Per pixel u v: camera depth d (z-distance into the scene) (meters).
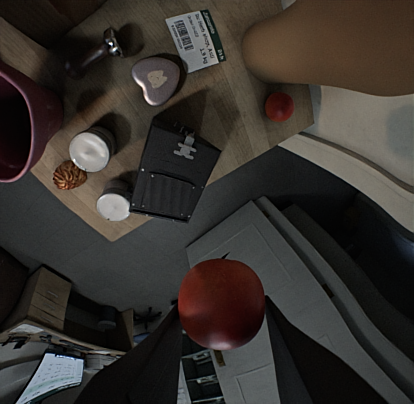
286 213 1.681
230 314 0.071
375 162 0.236
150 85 0.215
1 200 0.959
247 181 1.492
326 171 1.677
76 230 1.348
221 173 0.364
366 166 0.252
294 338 0.056
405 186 0.172
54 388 1.017
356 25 0.073
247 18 0.197
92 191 0.314
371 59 0.076
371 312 0.710
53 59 0.164
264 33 0.167
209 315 0.072
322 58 0.115
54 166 0.265
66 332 1.561
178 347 0.085
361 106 0.204
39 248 1.347
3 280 1.043
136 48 0.201
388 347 0.478
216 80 0.256
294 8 0.110
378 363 0.466
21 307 1.061
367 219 2.046
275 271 1.077
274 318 0.073
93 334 1.944
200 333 0.072
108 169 0.299
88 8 0.136
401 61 0.069
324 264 0.948
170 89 0.224
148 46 0.204
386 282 1.686
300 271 0.971
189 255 1.691
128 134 0.274
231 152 0.340
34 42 0.146
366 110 0.198
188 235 1.704
